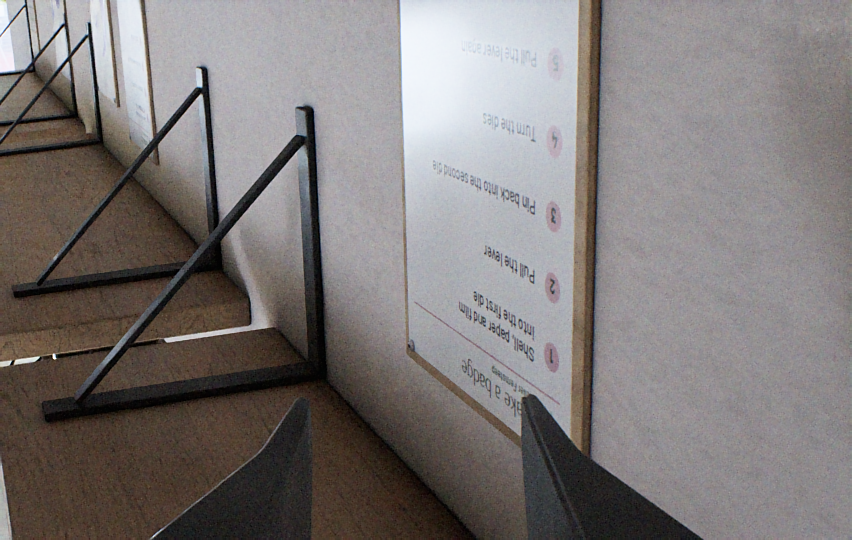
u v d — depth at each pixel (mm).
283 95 723
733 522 335
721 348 329
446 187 489
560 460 213
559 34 383
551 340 418
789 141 291
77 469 629
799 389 300
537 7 394
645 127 350
